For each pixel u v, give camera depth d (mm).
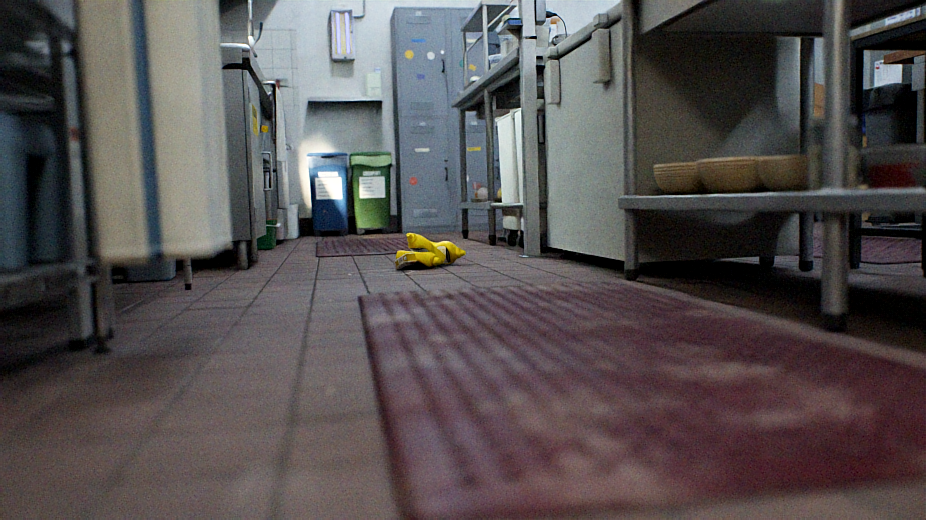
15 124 1123
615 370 1059
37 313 1952
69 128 1383
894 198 1178
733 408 855
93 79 1077
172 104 1146
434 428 814
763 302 1755
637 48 2330
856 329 1390
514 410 893
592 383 996
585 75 2732
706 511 612
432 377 1050
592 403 893
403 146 6133
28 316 1903
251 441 832
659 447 731
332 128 6463
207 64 1306
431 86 6137
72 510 654
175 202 1156
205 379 1139
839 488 656
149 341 1485
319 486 694
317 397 1012
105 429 894
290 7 6330
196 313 1866
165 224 1156
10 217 1071
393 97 6464
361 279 2587
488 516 602
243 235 3087
